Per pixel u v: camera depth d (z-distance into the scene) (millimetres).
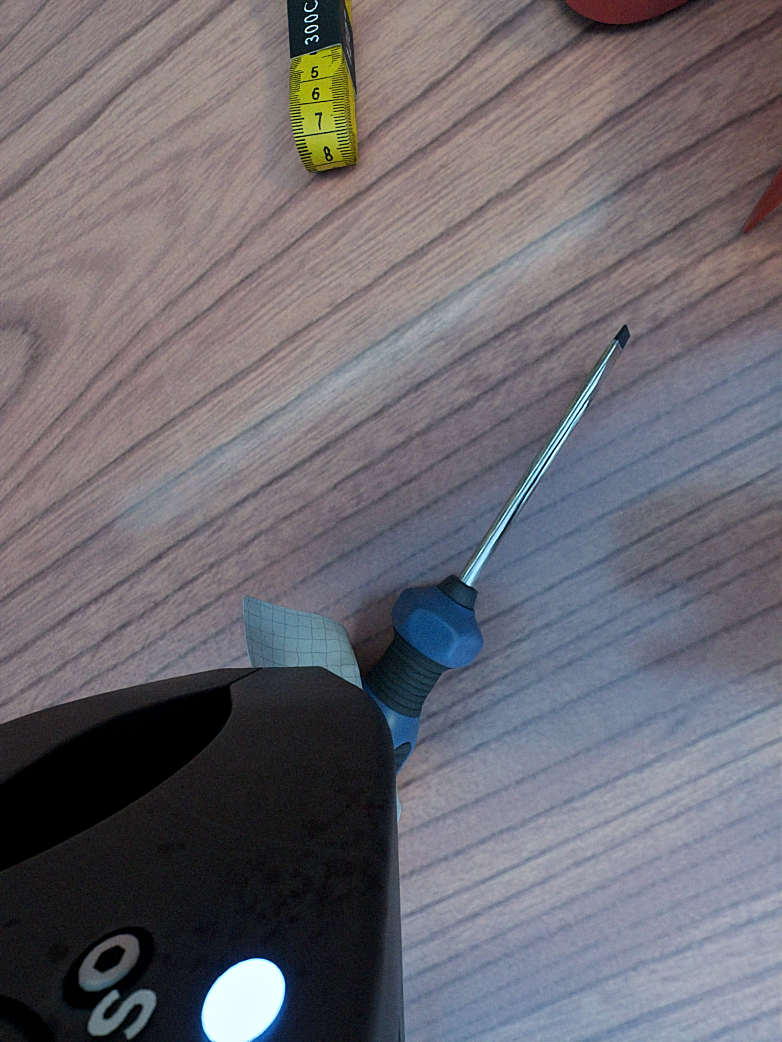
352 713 68
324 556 182
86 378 212
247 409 193
